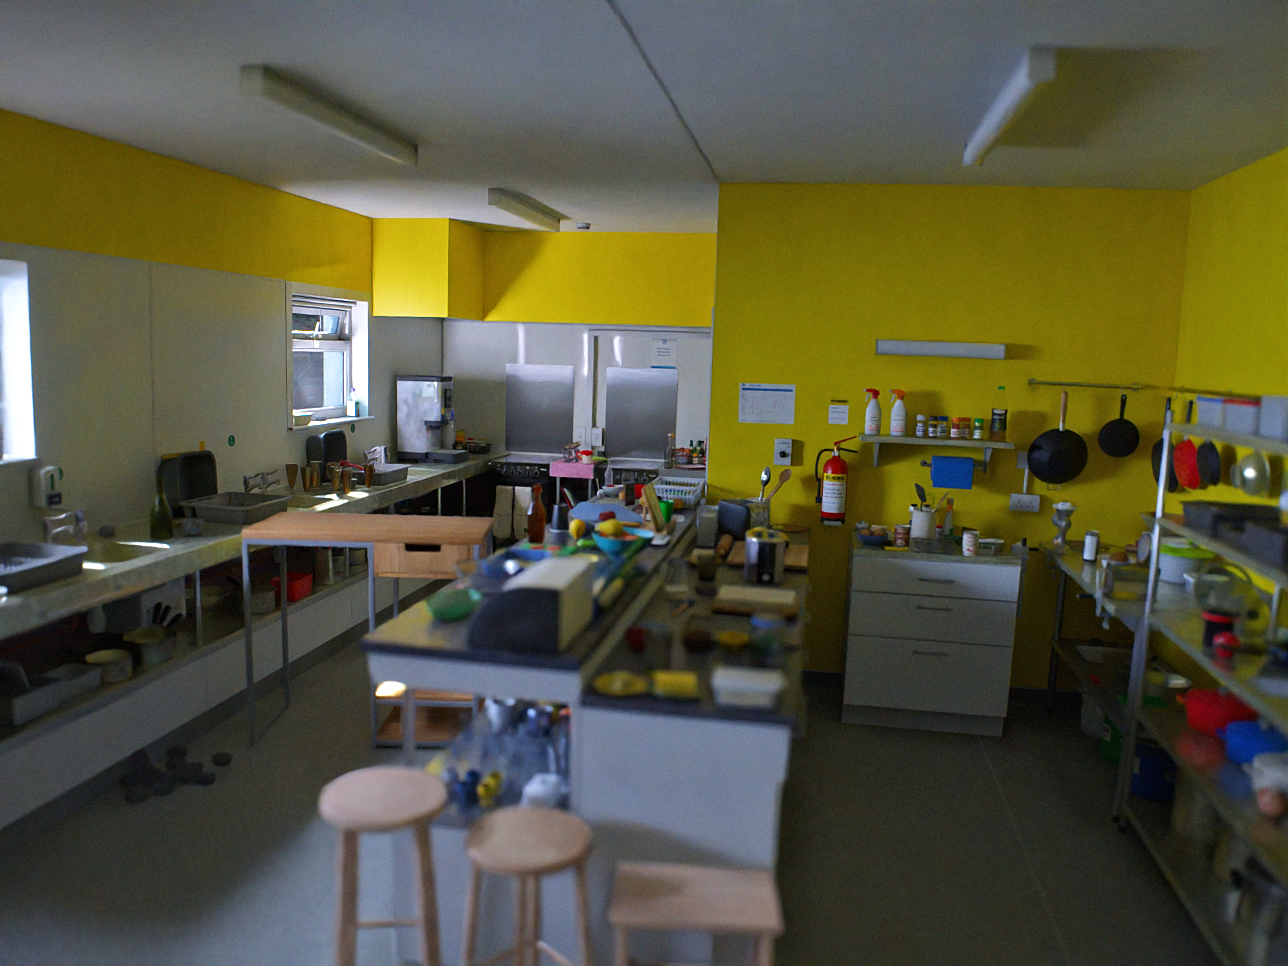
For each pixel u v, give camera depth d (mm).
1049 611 4954
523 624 2519
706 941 2545
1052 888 3250
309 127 3934
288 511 5012
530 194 5566
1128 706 3677
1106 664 4255
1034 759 4344
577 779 2550
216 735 4304
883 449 5003
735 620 3237
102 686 3724
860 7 2387
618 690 2527
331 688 4968
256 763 4037
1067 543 4766
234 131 4024
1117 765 4285
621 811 2539
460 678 2570
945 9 2369
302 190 5599
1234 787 2892
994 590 4459
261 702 4730
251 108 3616
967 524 4974
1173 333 4667
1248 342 3864
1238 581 3325
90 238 4143
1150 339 4690
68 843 3299
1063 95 3075
